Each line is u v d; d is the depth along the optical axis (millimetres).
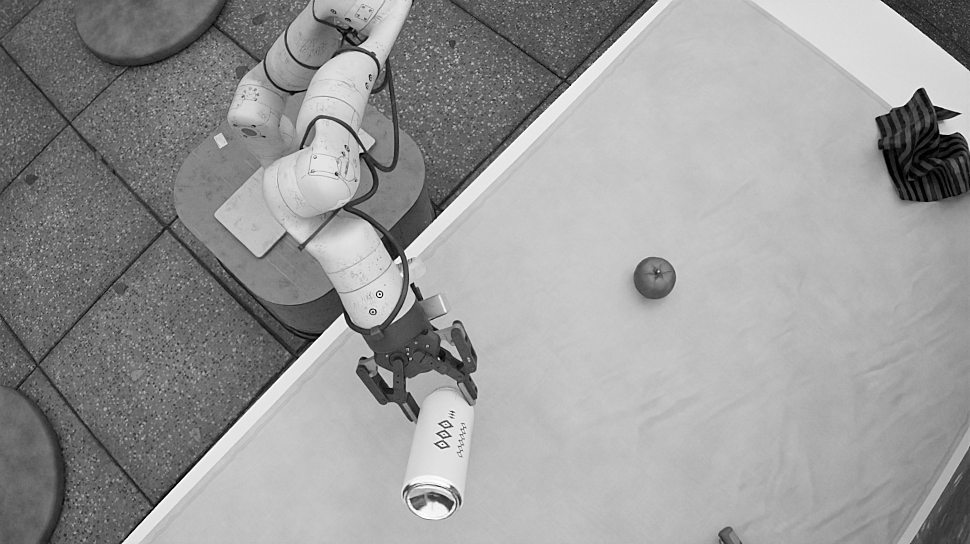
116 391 1704
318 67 1052
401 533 929
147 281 1793
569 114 1117
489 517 935
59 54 2025
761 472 947
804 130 1109
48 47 2036
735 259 1042
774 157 1094
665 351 1001
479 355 1002
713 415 973
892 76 1144
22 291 1787
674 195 1074
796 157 1094
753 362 995
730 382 986
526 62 1980
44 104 1969
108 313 1767
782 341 1003
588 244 1051
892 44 1166
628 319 1016
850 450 953
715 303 1022
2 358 1730
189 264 1806
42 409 1690
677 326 1012
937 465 941
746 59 1150
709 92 1130
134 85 1979
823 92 1131
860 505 928
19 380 1712
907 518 920
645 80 1136
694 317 1016
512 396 984
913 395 975
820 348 999
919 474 938
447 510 771
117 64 1985
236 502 941
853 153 1096
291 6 2053
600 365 996
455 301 1026
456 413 848
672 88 1132
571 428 970
